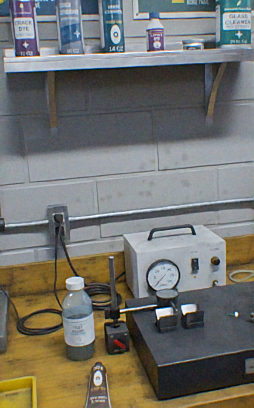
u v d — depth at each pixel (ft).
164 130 4.678
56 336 3.792
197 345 3.051
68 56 3.677
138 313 3.545
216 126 4.791
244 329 3.217
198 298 3.739
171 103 4.627
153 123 4.649
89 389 2.995
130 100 4.530
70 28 3.786
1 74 4.215
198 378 2.936
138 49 4.411
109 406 2.867
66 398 3.001
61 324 3.937
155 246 4.171
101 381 3.030
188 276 4.201
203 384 2.955
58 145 4.481
